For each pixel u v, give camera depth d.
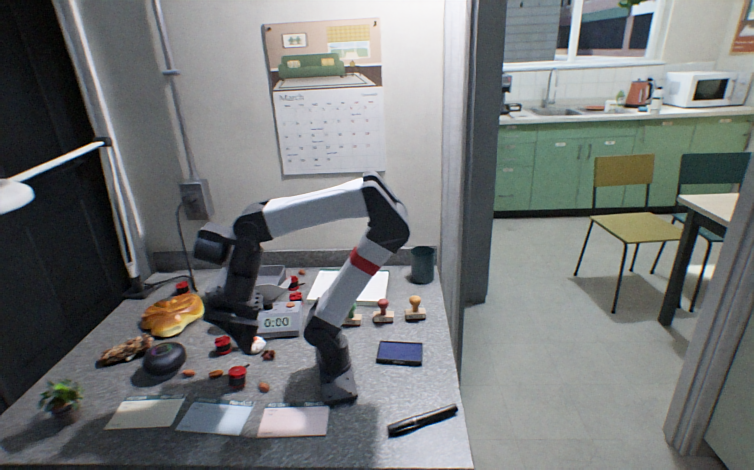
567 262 3.027
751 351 1.325
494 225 3.710
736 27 3.511
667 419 1.657
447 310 1.379
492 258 3.144
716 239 2.241
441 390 0.824
